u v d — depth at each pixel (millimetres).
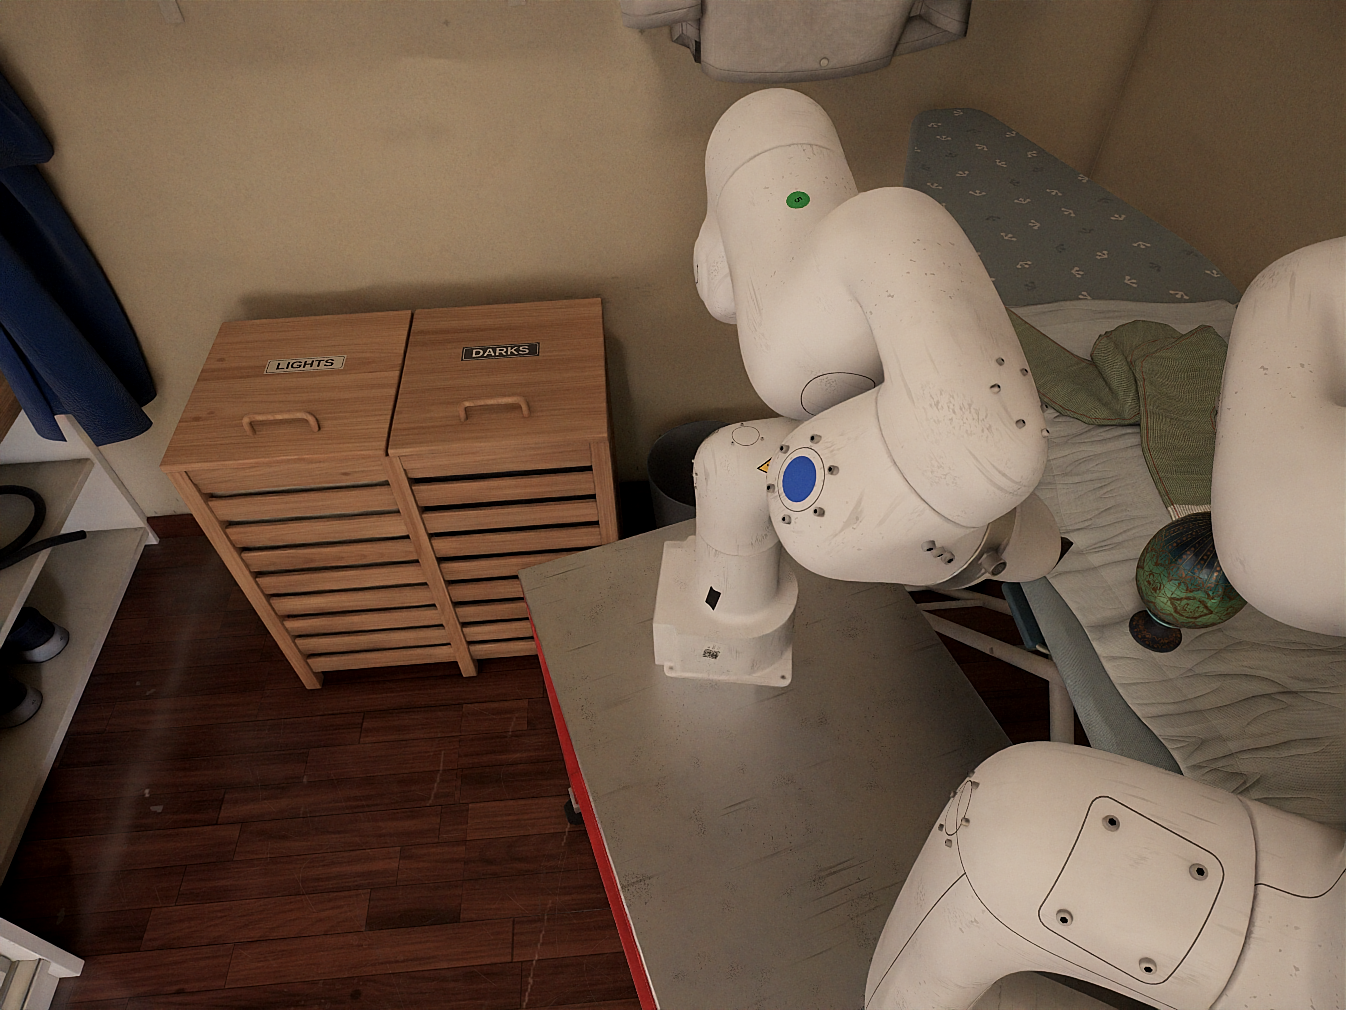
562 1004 1284
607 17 1206
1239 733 610
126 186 1329
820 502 368
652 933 718
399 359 1332
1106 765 310
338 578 1414
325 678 1663
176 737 1586
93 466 1703
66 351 1341
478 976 1311
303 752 1562
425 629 1547
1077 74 1317
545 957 1327
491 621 1569
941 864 334
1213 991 277
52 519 1589
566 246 1465
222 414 1256
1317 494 285
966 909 316
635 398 1730
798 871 748
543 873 1411
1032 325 930
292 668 1679
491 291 1519
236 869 1425
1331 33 947
